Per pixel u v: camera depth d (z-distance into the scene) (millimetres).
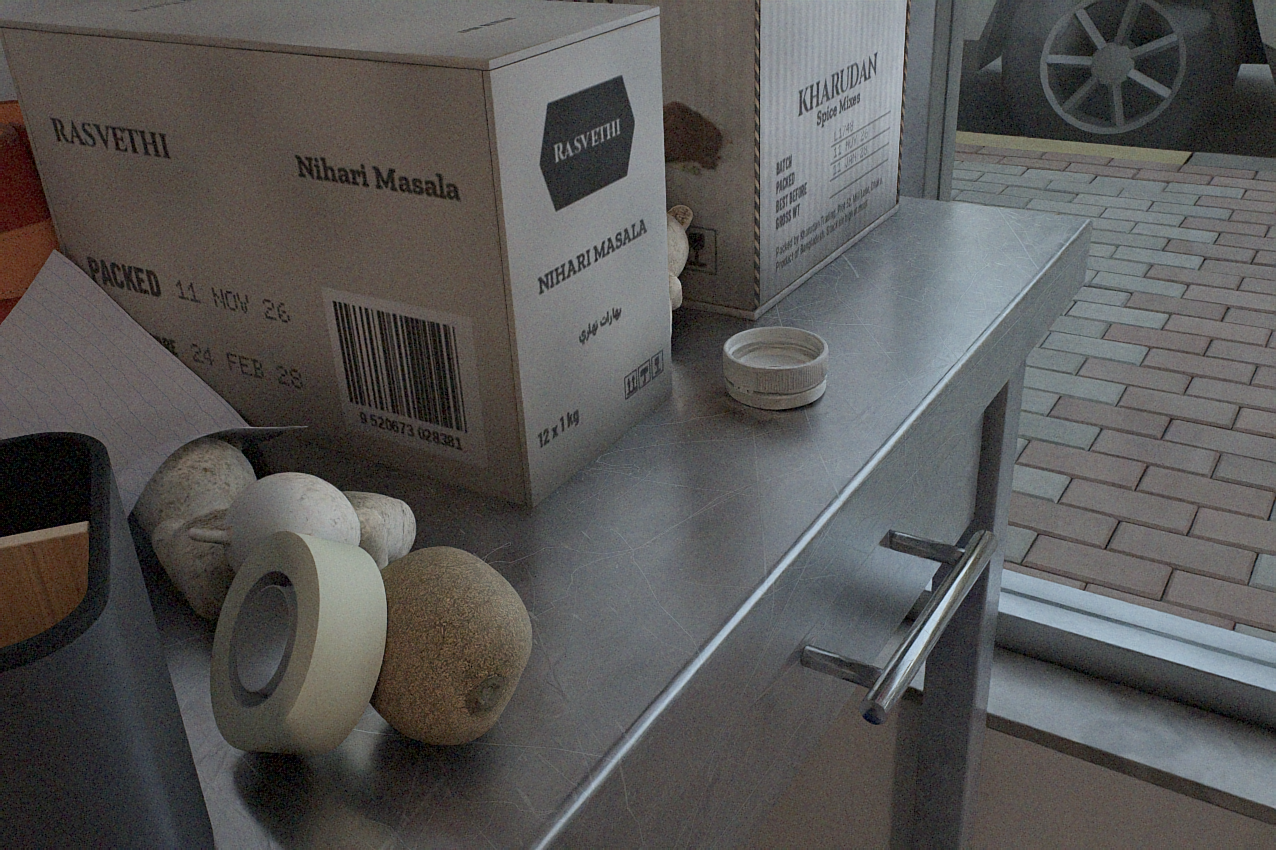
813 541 400
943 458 512
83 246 495
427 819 296
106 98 448
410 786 306
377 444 452
